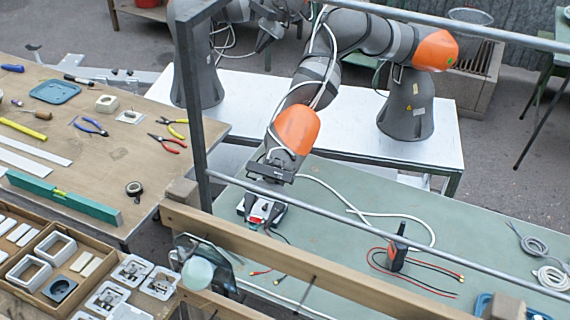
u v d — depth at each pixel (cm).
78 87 177.3
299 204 86.1
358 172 151.9
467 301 116.8
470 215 139.1
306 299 115.7
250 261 123.8
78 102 171.4
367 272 122.4
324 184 146.2
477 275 122.8
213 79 195.2
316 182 147.7
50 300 101.5
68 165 145.4
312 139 125.3
